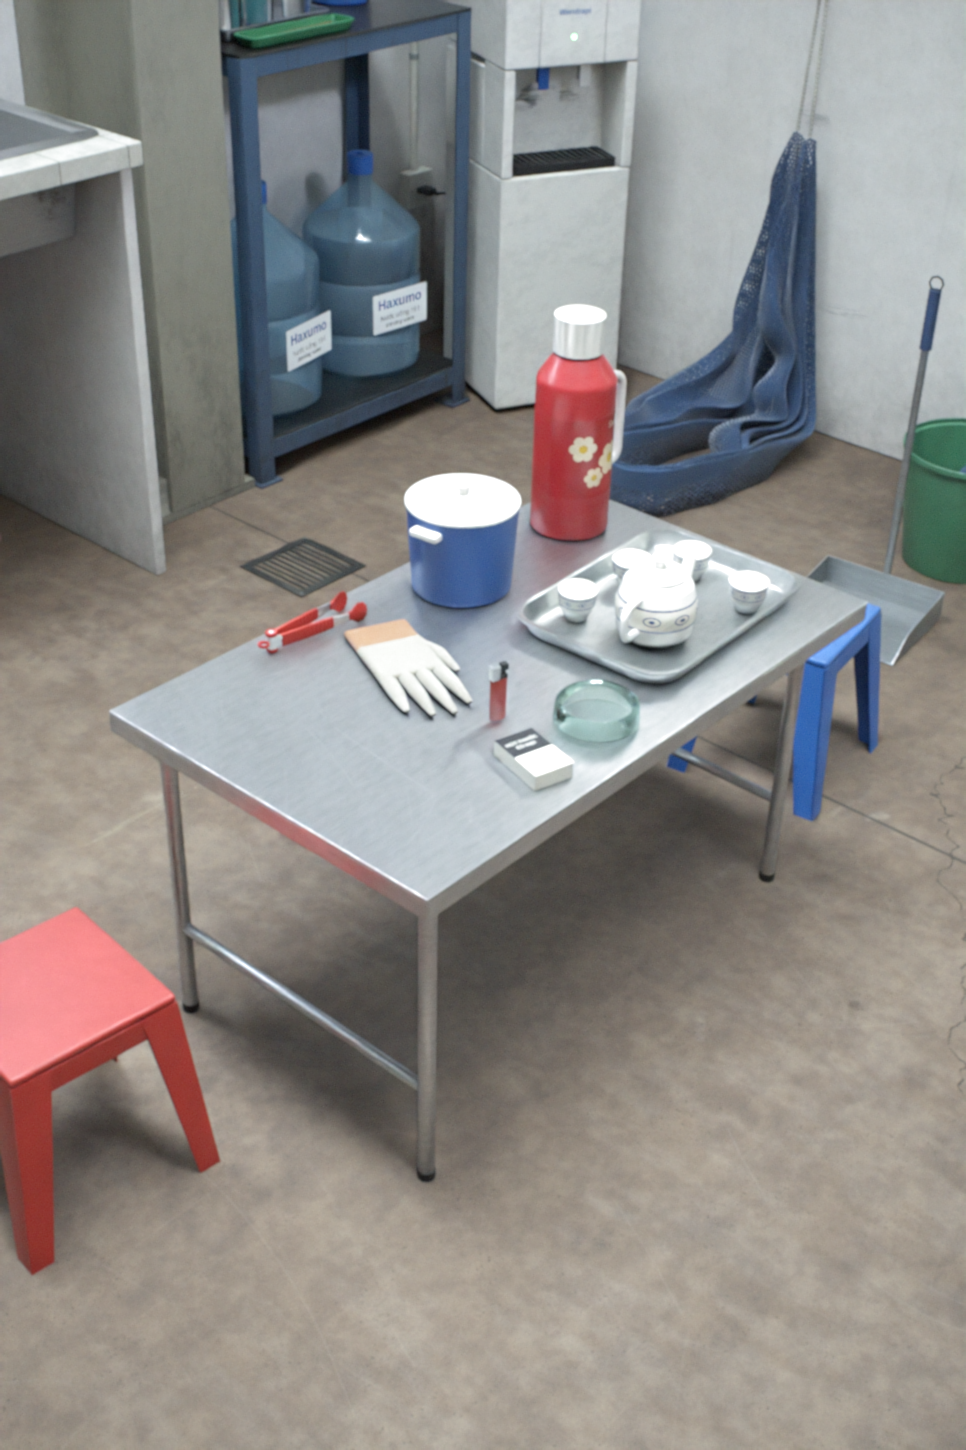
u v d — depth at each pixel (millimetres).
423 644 2296
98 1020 2030
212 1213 2154
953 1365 1996
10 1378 1953
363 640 2307
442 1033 2426
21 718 3054
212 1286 2063
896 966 2565
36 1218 2042
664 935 2611
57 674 3176
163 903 2645
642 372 4430
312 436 3899
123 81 3366
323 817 1999
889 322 3899
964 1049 2424
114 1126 2269
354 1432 1907
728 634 2308
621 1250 2121
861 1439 1914
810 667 2751
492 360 4128
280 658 2285
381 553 3591
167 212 3361
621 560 2463
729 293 4154
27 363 3491
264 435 3779
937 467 3400
